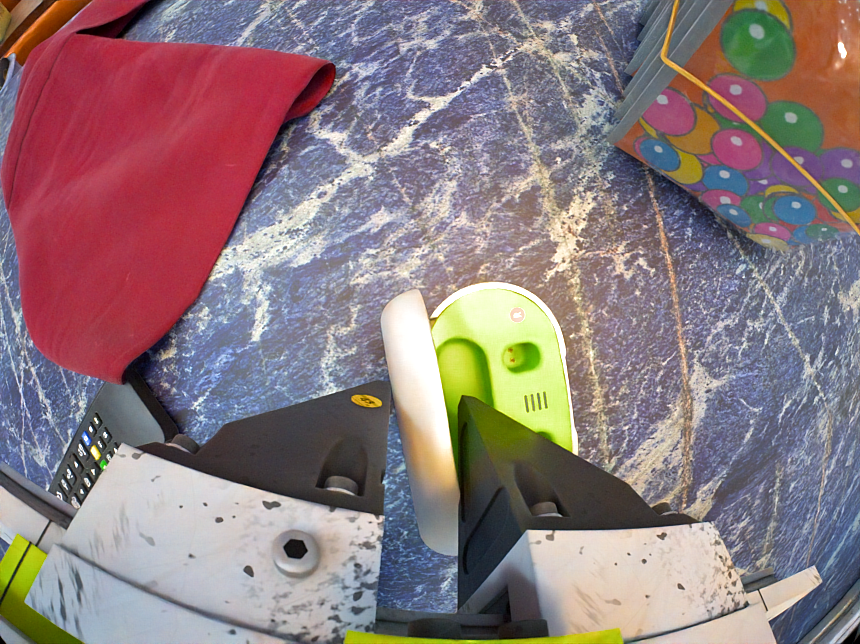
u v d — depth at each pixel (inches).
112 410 6.02
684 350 6.66
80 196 6.54
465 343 5.89
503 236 6.84
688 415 6.59
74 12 22.17
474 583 2.60
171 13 7.42
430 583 6.50
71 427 6.79
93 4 6.07
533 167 6.91
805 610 6.02
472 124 6.98
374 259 6.86
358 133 7.01
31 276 5.88
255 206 6.97
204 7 7.38
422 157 6.96
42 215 6.29
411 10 7.19
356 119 7.03
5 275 7.09
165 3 7.47
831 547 6.15
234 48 6.53
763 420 6.52
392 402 6.72
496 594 2.16
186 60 6.56
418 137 6.98
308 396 6.75
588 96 6.99
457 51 7.09
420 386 3.78
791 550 6.25
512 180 6.90
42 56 5.41
